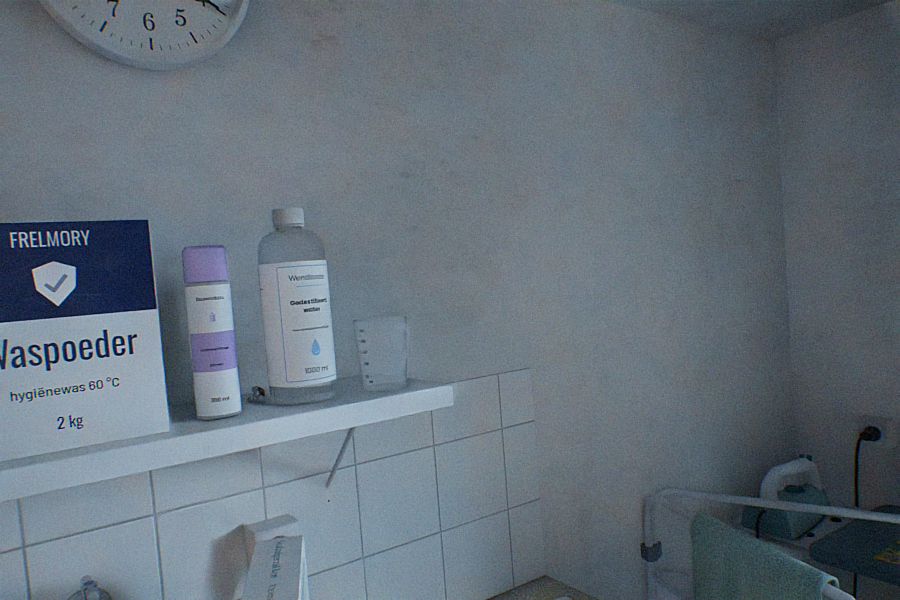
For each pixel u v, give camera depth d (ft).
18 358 2.246
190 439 2.414
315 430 2.681
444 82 3.919
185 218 3.109
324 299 2.861
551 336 4.381
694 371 5.215
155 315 2.471
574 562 4.490
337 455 3.503
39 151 2.787
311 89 3.458
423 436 3.799
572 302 4.488
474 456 3.998
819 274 5.722
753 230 5.668
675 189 5.094
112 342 2.396
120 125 2.958
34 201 2.776
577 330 4.513
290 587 2.399
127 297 2.421
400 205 3.751
